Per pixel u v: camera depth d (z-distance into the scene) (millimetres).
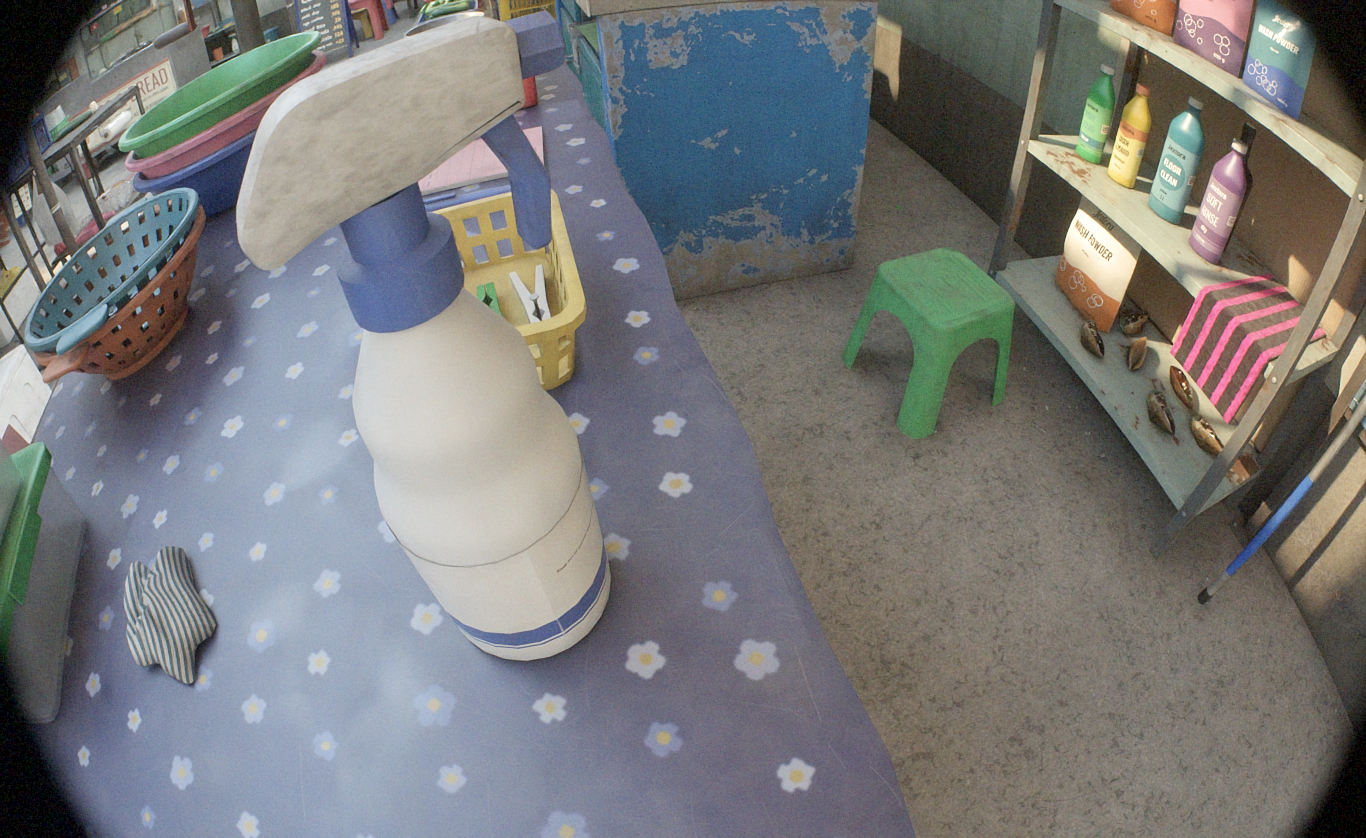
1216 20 690
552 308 443
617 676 279
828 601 1121
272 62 690
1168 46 758
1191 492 1029
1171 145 929
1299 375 757
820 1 1176
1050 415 1386
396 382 179
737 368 1505
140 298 376
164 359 445
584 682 277
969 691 987
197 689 259
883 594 1123
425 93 137
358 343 436
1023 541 1175
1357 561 787
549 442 223
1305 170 761
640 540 327
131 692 249
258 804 223
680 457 360
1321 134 614
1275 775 740
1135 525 1174
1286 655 906
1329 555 875
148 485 352
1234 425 1135
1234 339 817
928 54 1959
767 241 1612
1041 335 1570
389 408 182
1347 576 815
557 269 428
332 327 451
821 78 1317
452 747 254
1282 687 861
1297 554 977
